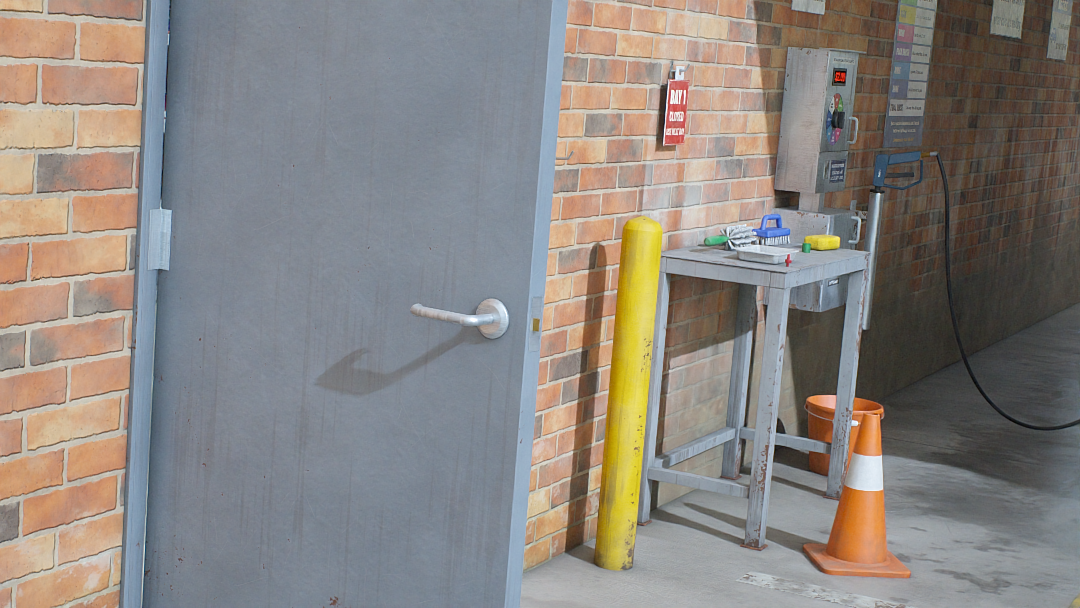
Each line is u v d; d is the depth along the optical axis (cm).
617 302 494.9
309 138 307.3
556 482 503.5
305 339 311.4
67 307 312.5
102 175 315.9
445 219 291.0
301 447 313.9
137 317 328.0
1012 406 805.6
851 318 596.5
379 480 303.7
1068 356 968.2
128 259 325.3
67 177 308.0
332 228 305.7
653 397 546.4
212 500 328.1
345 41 300.8
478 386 289.6
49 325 309.1
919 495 620.8
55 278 308.8
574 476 513.9
